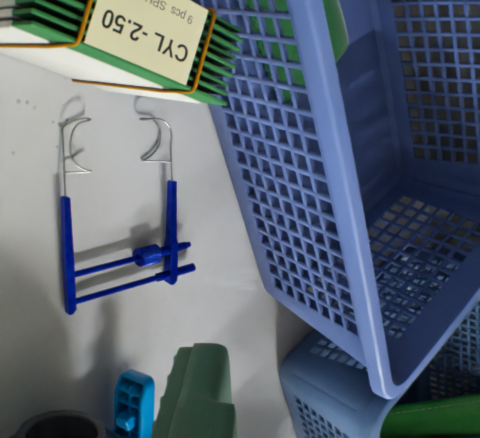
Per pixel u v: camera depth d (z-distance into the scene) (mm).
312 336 454
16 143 272
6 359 293
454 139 494
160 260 335
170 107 327
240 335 409
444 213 544
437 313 385
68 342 316
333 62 241
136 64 207
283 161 310
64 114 285
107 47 197
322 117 253
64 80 281
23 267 289
